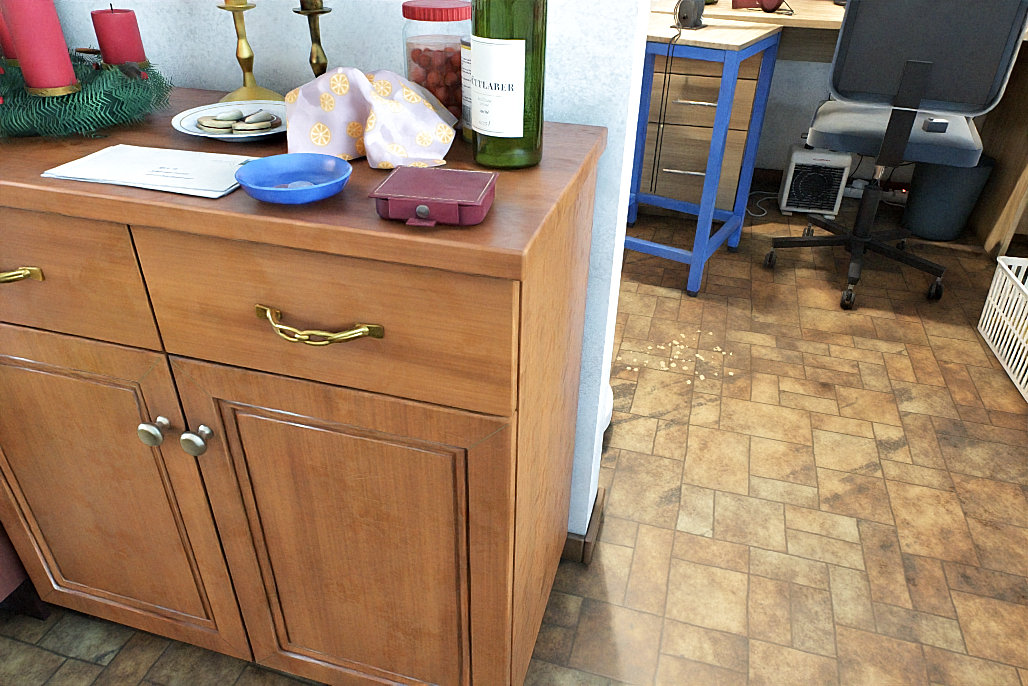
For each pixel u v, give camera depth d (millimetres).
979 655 1175
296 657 1015
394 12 916
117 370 799
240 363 740
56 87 767
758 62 2371
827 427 1683
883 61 1857
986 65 1774
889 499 1481
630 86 883
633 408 1731
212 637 1049
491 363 651
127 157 738
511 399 666
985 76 1784
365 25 935
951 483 1527
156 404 811
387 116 714
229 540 909
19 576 1133
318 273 652
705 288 2280
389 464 765
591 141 836
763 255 2504
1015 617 1240
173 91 1007
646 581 1290
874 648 1182
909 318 2139
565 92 908
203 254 678
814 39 2780
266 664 1046
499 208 649
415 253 598
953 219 2590
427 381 683
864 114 2166
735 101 2452
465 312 630
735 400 1767
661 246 2220
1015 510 1461
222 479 849
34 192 680
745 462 1571
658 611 1236
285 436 788
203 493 876
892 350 1982
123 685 1102
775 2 2315
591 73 888
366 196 668
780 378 1853
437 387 683
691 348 1970
